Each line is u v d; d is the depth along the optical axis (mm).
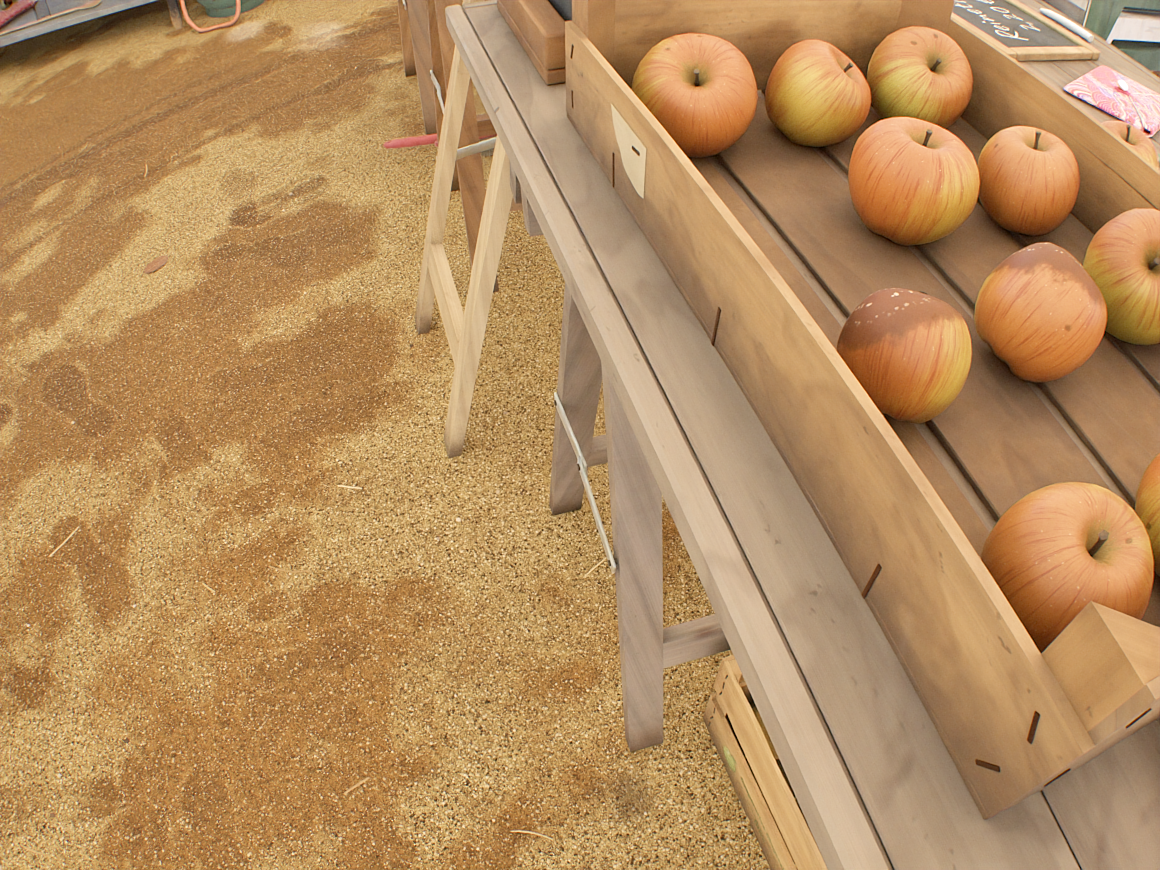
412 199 1816
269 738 1015
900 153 407
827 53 478
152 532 1223
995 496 340
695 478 352
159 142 2055
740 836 945
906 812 258
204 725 1020
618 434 720
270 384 1437
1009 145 437
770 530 335
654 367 396
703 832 950
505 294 1596
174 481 1291
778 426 355
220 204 1827
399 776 991
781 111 499
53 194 1911
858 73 498
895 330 327
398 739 1024
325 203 1813
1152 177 415
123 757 978
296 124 2075
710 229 372
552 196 490
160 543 1210
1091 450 362
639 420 379
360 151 1965
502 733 1034
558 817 962
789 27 547
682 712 1055
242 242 1722
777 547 330
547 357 1482
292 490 1284
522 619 1144
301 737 1019
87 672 1057
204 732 1013
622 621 867
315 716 1039
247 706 1043
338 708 1049
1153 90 669
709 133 473
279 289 1611
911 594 277
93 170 1979
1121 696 186
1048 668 216
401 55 2352
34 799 921
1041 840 247
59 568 1170
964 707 256
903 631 288
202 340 1514
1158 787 254
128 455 1325
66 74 2473
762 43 552
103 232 1774
